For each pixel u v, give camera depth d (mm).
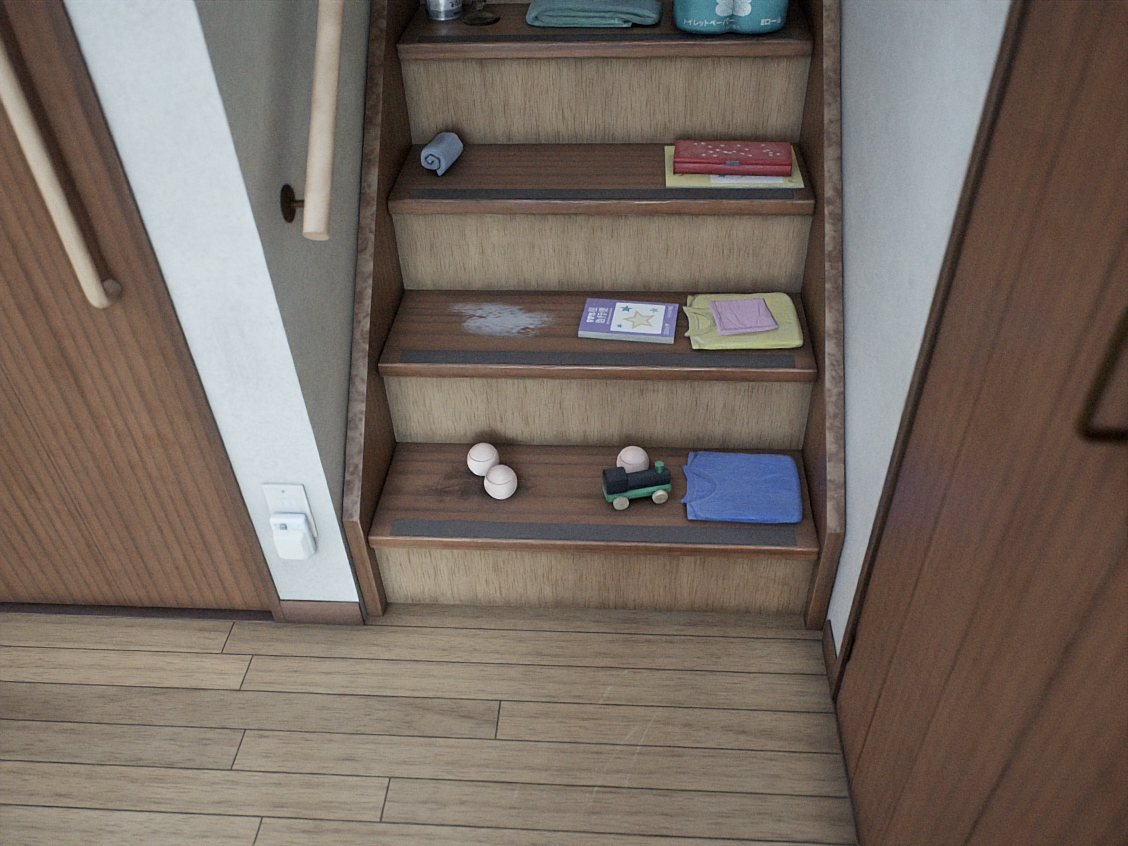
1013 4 861
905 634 1173
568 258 1784
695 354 1651
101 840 1425
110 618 1757
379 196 1661
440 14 1846
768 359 1633
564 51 1737
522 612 1738
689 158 1724
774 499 1641
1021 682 826
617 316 1731
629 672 1629
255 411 1406
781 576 1647
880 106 1355
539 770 1492
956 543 996
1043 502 788
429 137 1887
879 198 1351
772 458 1716
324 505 1531
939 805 1035
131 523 1613
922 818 1093
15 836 1434
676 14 1728
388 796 1466
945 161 1066
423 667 1650
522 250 1779
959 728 977
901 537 1198
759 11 1682
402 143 1818
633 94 1803
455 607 1752
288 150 1307
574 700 1589
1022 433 833
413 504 1676
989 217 920
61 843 1423
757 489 1666
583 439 1775
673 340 1678
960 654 978
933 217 1105
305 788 1480
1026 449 824
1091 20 720
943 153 1073
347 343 1594
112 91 1093
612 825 1419
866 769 1351
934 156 1106
